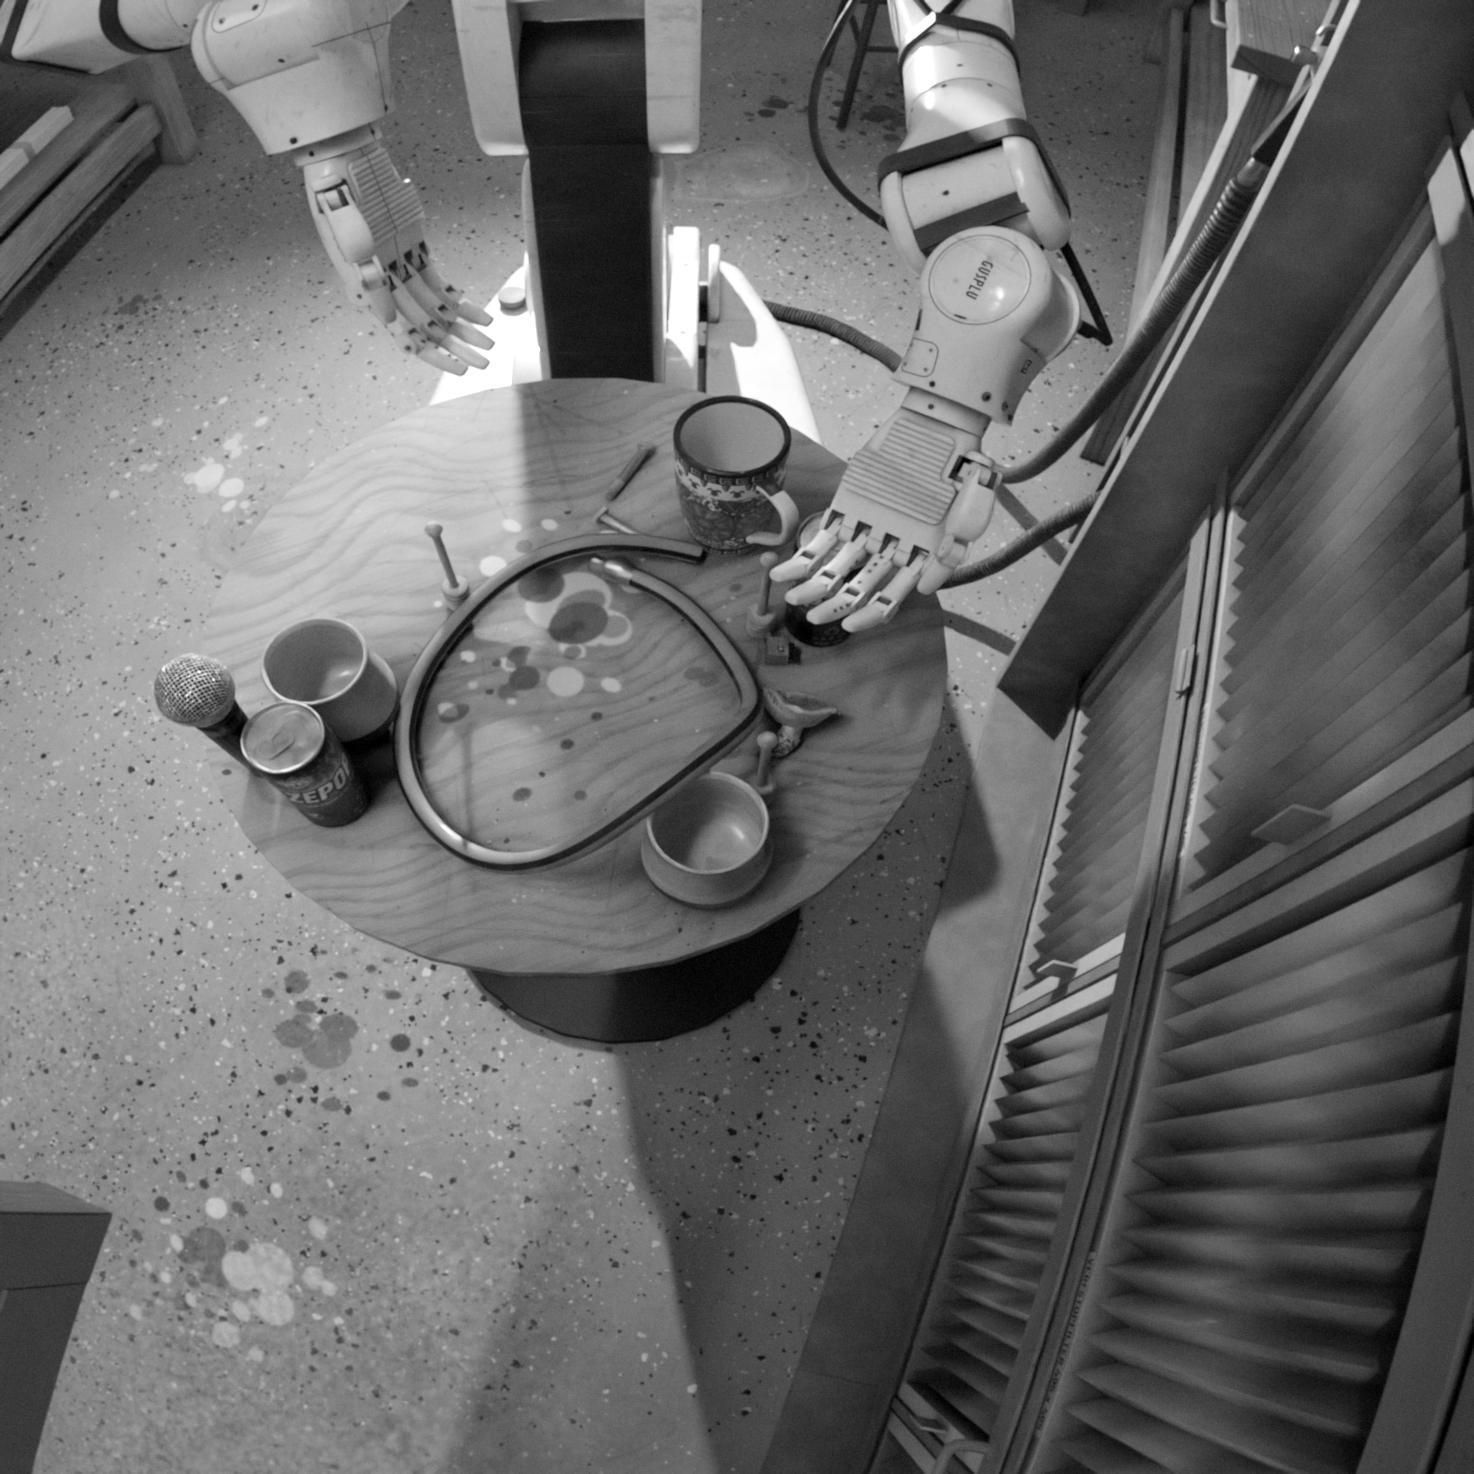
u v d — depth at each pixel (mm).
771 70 2395
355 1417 1249
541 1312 1322
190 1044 1450
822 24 2501
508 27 816
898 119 2319
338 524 900
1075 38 2533
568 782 810
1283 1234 573
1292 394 954
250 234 2122
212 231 2129
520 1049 1467
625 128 932
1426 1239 387
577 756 819
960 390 646
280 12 513
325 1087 1435
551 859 709
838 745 828
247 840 1578
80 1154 1375
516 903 772
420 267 694
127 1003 1469
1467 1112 397
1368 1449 348
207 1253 1330
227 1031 1460
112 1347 1262
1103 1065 897
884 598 697
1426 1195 435
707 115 2305
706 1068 1464
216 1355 1271
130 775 1614
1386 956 571
